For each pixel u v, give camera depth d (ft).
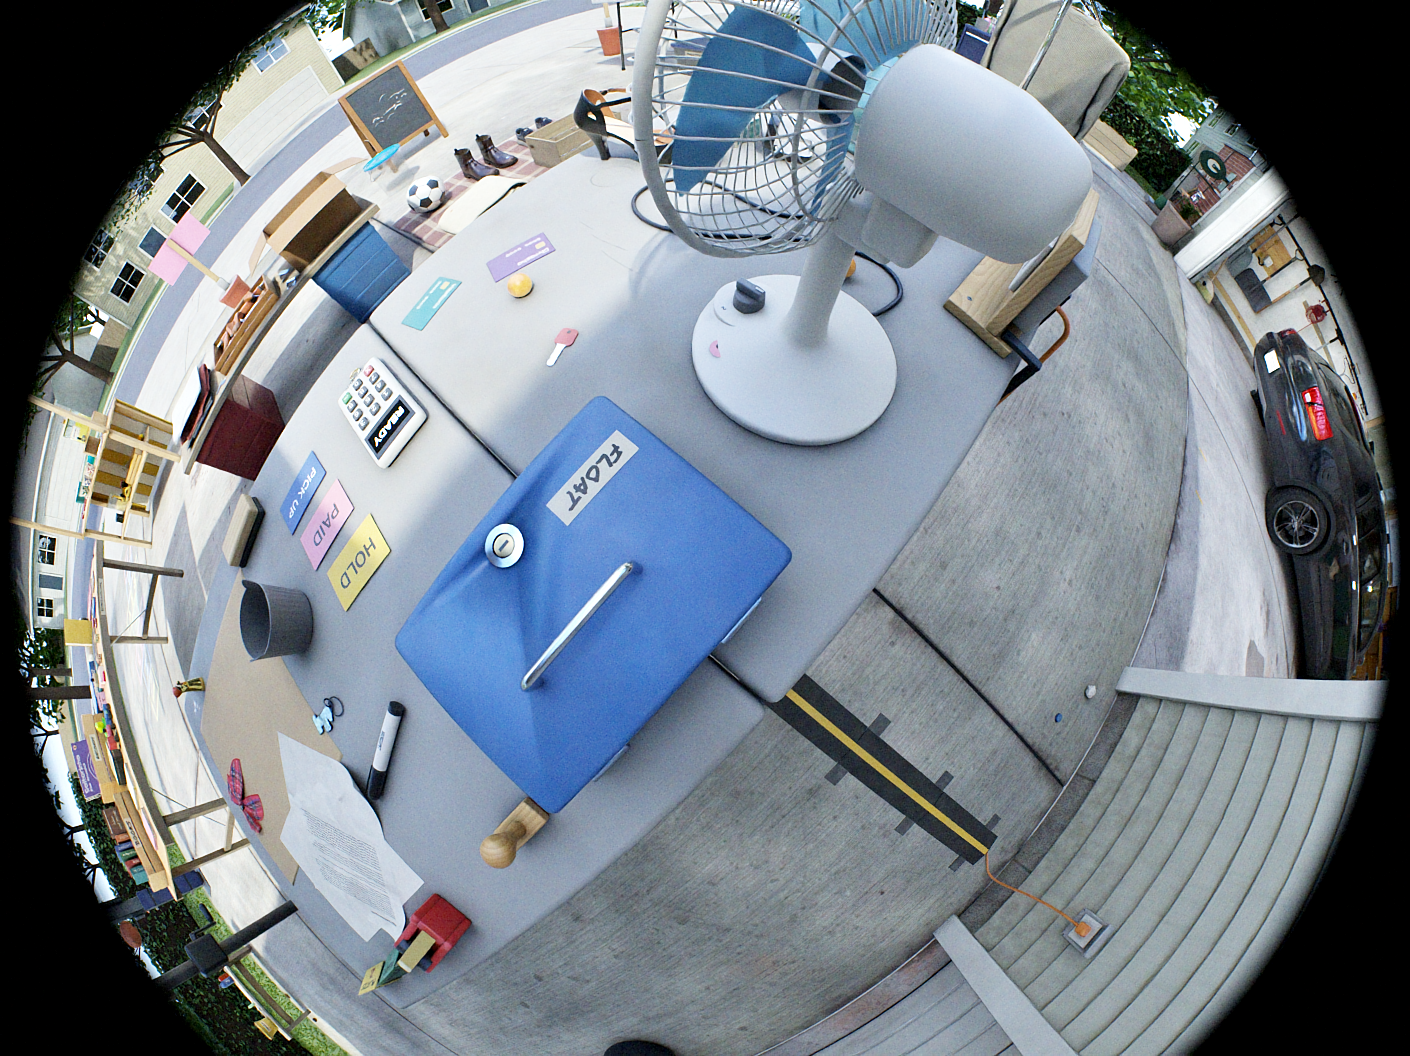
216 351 2.345
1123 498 3.640
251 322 2.475
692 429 1.186
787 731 3.416
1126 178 5.325
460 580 0.828
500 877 1.029
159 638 3.217
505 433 1.192
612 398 1.200
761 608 1.127
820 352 1.081
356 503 1.176
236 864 2.952
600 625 0.816
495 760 0.784
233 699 1.082
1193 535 3.576
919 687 3.442
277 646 0.937
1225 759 1.317
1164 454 3.726
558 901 1.024
